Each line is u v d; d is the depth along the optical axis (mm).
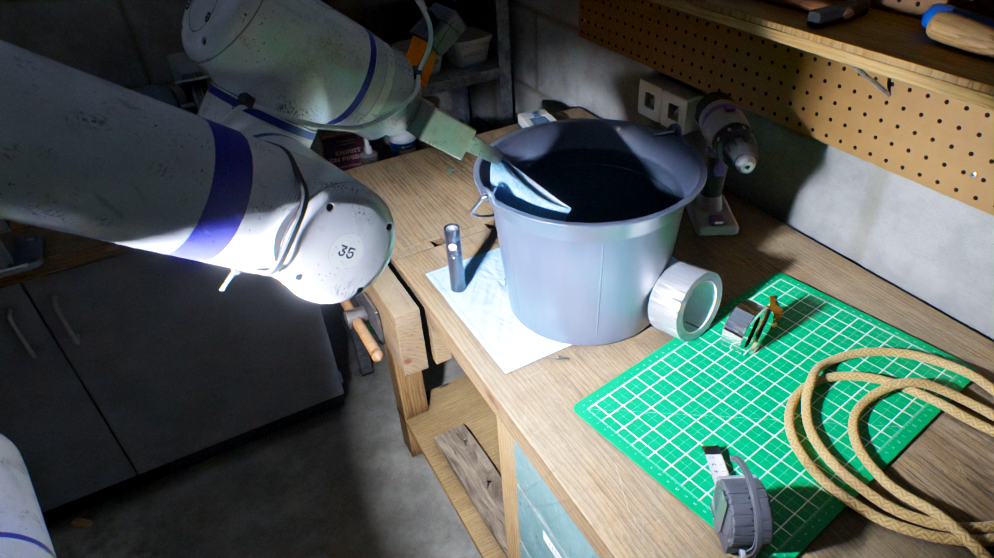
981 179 842
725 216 1089
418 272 1129
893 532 710
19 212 378
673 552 704
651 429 830
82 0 1617
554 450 817
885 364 899
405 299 1072
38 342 1477
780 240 1150
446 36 682
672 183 966
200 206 430
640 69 1422
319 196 482
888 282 1057
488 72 1844
